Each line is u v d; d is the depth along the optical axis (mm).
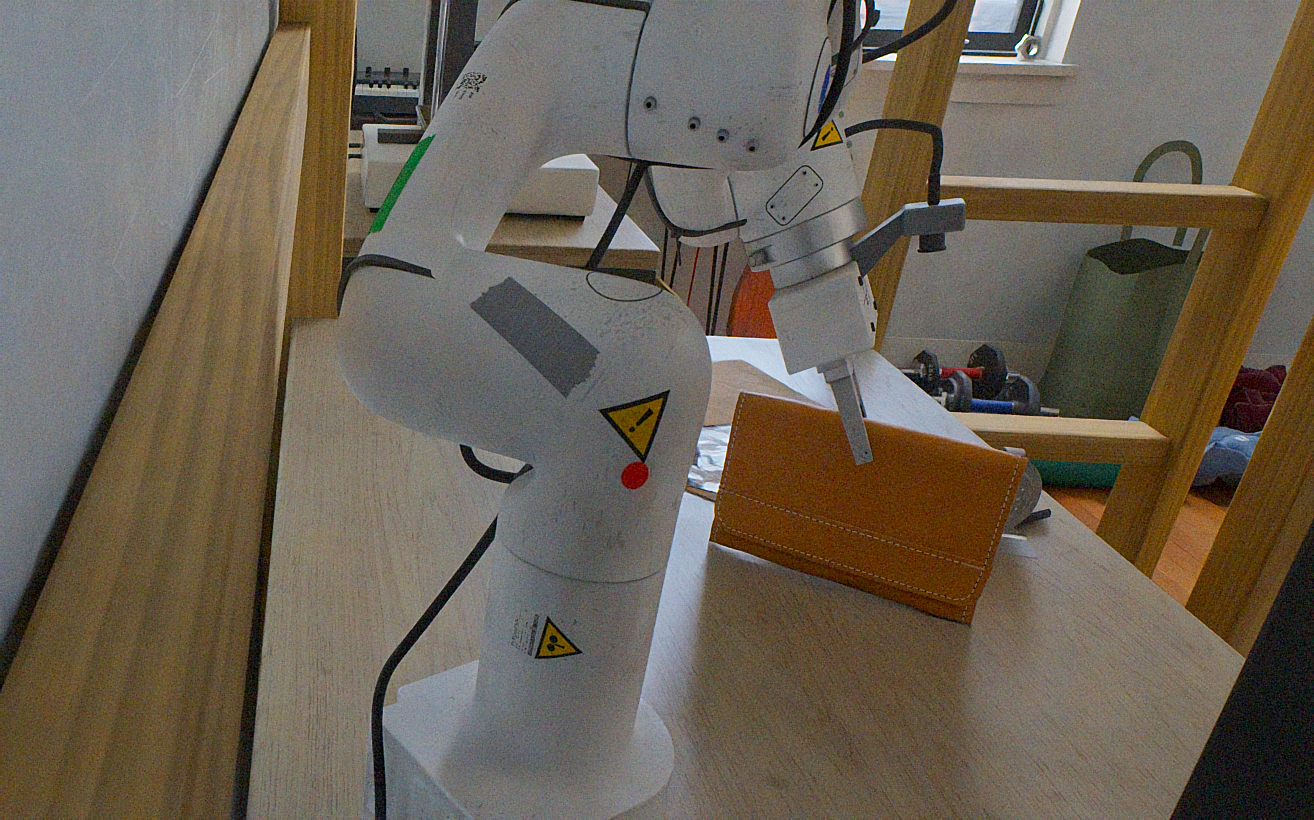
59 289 253
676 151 579
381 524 917
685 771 662
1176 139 3101
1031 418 1552
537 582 499
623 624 498
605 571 484
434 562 866
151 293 398
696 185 720
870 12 638
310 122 1287
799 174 746
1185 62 3020
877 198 1426
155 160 393
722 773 661
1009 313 3338
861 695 729
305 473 995
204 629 212
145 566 230
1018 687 740
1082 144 3127
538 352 465
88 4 270
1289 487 1385
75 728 185
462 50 1534
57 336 253
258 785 645
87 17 269
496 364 474
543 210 1615
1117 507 1596
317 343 1286
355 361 517
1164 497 1520
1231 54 3003
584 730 520
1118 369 3037
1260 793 309
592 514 473
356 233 1545
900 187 1382
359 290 514
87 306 285
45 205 236
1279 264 1382
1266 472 1419
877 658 765
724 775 660
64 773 176
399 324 497
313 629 783
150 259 392
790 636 786
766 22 535
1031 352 3368
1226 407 3125
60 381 258
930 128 728
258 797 636
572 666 506
